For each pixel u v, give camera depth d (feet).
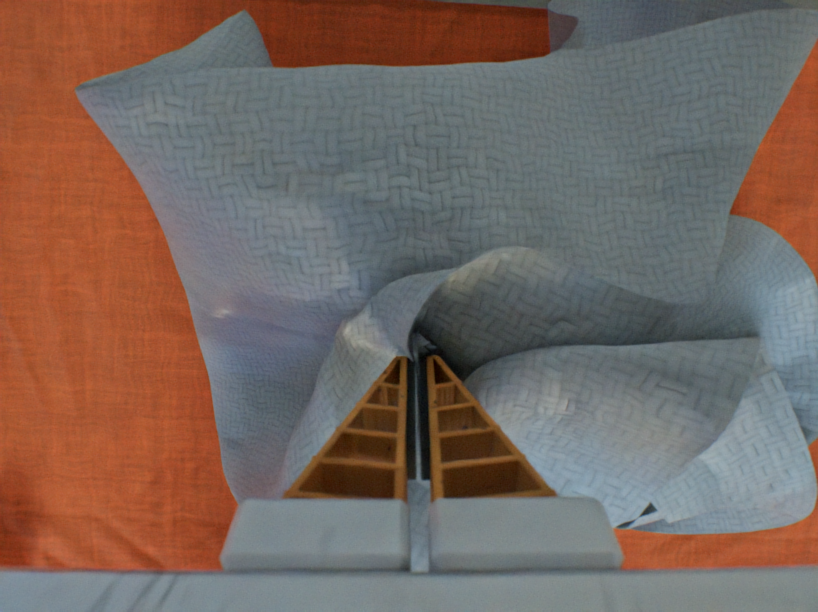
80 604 0.187
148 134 0.398
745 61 0.453
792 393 0.596
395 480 0.284
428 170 0.406
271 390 0.716
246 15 0.548
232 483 0.718
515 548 0.230
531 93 0.445
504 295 0.395
